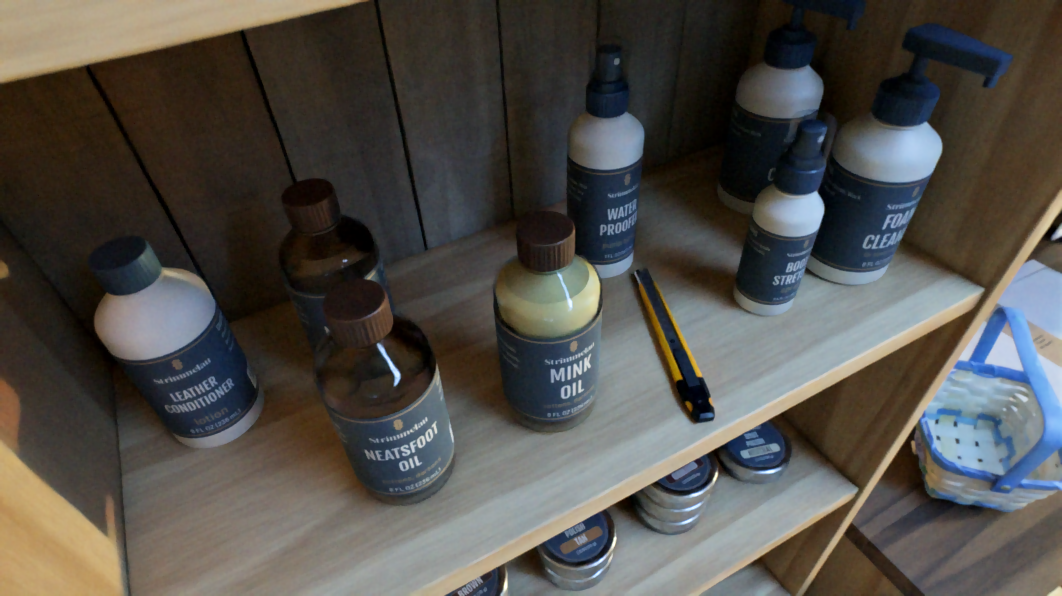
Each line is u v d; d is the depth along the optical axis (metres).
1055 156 0.389
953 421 0.944
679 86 0.552
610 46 0.391
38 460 0.299
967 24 0.405
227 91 0.381
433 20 0.414
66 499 0.310
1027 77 0.387
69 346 0.393
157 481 0.382
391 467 0.329
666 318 0.447
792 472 0.670
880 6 0.449
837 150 0.422
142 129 0.372
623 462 0.372
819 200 0.396
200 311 0.345
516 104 0.484
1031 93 0.388
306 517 0.359
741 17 0.537
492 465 0.376
